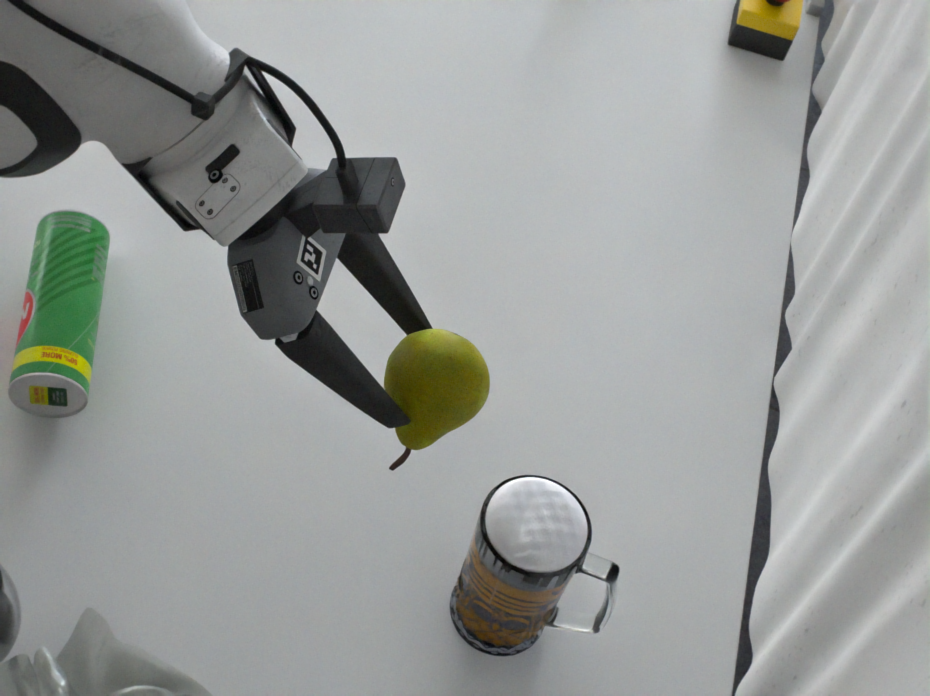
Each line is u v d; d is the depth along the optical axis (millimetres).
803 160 2780
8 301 1357
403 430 984
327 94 1570
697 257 1535
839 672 1023
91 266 1324
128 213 1436
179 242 1428
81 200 1435
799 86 1708
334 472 1318
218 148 823
